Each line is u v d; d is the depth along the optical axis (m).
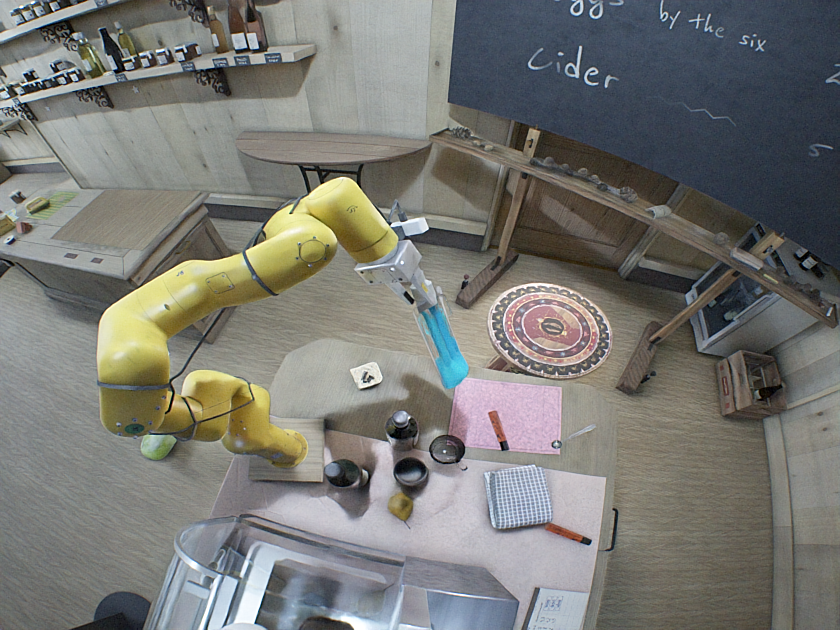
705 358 1.950
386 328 1.990
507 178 1.908
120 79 1.260
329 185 0.434
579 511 0.829
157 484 1.366
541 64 1.046
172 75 1.435
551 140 1.623
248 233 2.436
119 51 1.175
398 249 0.530
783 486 1.352
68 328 1.854
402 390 1.035
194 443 1.518
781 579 1.073
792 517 1.216
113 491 1.304
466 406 1.009
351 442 0.931
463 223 2.154
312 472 0.856
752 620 1.001
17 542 1.027
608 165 1.680
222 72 1.417
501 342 1.271
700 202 1.626
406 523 0.805
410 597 0.409
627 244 2.139
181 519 1.282
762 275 1.062
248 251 0.361
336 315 2.028
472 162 1.780
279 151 1.603
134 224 1.345
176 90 1.529
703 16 0.630
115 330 0.326
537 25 0.924
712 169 0.992
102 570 1.055
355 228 0.457
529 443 0.945
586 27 0.848
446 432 0.963
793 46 0.549
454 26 1.071
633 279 2.281
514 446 0.939
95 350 1.776
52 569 0.995
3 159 3.105
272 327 1.957
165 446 1.401
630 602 1.136
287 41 1.259
